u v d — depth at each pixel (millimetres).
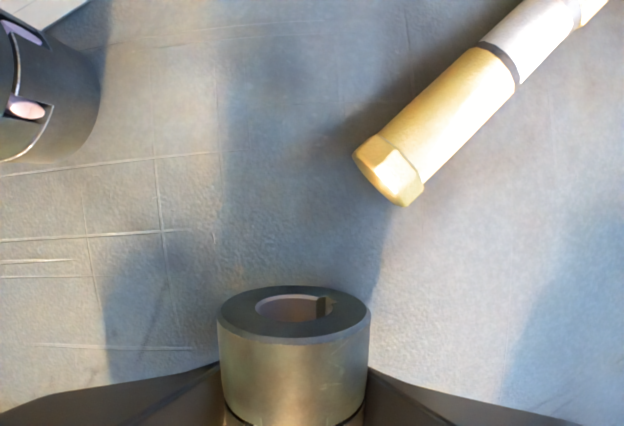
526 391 127
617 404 132
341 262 116
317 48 108
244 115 109
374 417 90
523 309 122
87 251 110
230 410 87
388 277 117
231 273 114
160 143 108
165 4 103
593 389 130
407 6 108
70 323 112
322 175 112
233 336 79
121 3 102
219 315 88
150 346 115
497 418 53
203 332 116
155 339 115
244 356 78
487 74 92
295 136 111
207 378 82
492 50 93
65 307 112
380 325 119
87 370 115
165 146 108
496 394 126
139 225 110
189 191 110
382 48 109
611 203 120
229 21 105
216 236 112
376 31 108
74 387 115
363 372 87
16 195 106
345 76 109
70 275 111
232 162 110
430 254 117
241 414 82
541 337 125
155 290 113
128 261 111
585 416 132
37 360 113
